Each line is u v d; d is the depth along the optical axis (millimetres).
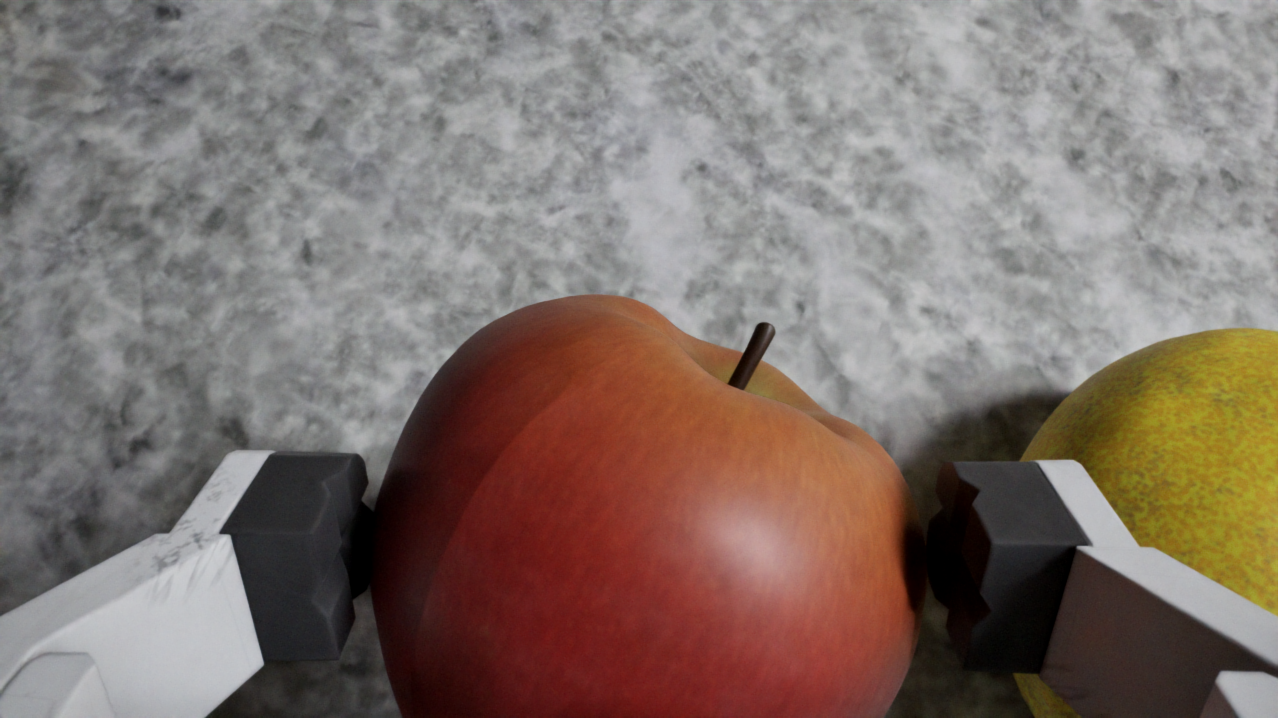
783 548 88
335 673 195
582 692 86
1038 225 240
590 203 234
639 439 90
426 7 250
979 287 233
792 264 232
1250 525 146
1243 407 157
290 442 210
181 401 211
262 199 229
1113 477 159
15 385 210
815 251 234
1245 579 144
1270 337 171
